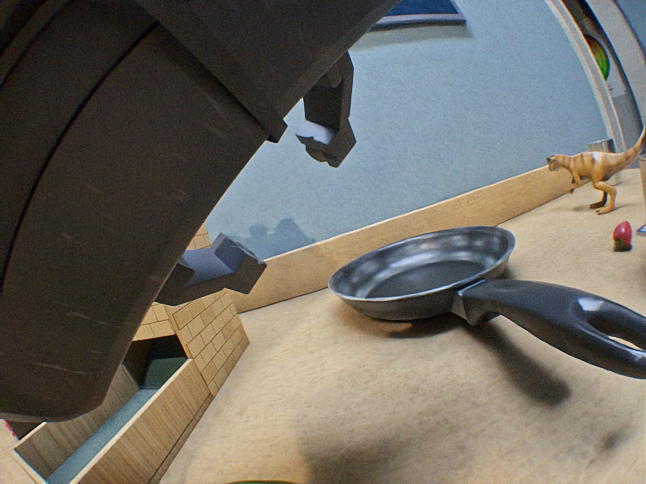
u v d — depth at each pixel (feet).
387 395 0.446
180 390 0.498
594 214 0.725
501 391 0.319
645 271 0.260
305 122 0.340
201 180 0.175
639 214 0.458
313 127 0.330
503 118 1.271
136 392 0.644
